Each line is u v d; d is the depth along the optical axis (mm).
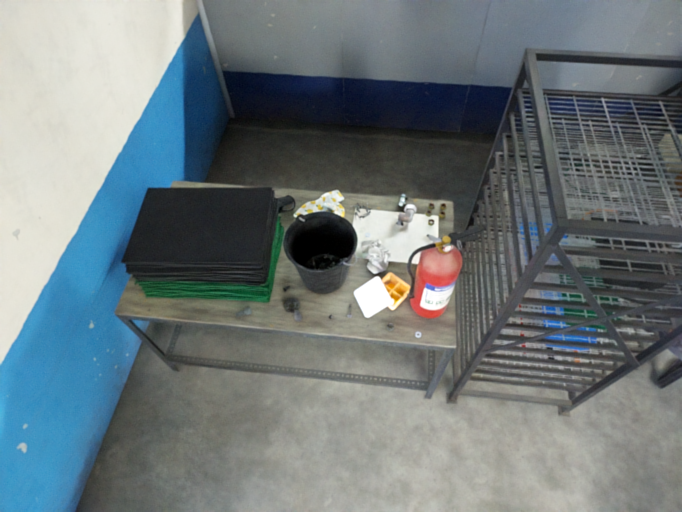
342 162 3503
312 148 3594
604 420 2406
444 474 2272
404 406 2461
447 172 3428
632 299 1518
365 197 2301
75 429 2150
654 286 1436
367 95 3477
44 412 1934
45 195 1833
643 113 3338
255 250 1779
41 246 1835
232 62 3367
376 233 2172
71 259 2020
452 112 3520
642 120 1715
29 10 1676
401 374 2561
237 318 1931
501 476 2263
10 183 1658
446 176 3406
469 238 1591
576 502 2195
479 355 1889
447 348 1865
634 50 2953
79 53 1957
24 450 1840
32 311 1818
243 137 3676
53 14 1793
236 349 2658
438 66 3206
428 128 3678
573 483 2241
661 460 2294
